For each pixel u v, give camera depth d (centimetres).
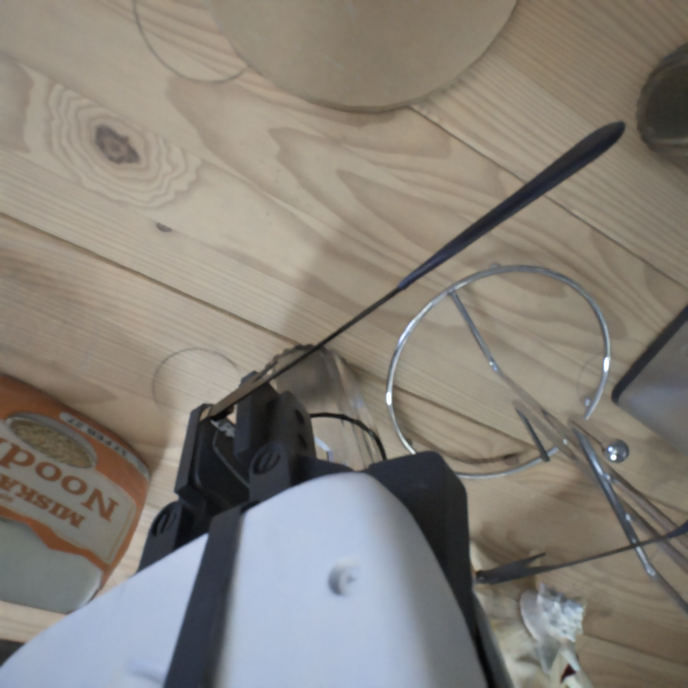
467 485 36.2
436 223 28.4
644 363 33.1
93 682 7.8
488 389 33.3
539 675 29.9
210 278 27.6
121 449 29.5
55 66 22.8
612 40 26.1
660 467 38.6
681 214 30.6
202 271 27.4
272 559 7.6
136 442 30.8
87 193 25.0
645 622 45.8
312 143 25.8
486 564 35.9
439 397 33.0
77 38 22.5
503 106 26.5
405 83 24.3
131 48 23.0
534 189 9.6
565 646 30.8
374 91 24.2
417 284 29.7
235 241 27.1
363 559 6.8
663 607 45.4
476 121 26.6
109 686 7.6
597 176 28.8
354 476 8.3
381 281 29.3
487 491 36.8
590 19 25.6
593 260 30.9
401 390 32.4
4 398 25.9
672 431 29.2
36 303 26.7
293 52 23.0
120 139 24.3
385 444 33.7
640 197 29.7
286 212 26.9
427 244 28.8
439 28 23.6
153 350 28.7
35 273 26.1
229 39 22.7
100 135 24.1
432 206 28.0
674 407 29.7
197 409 15.9
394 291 10.2
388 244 28.5
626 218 30.1
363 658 5.8
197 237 26.7
